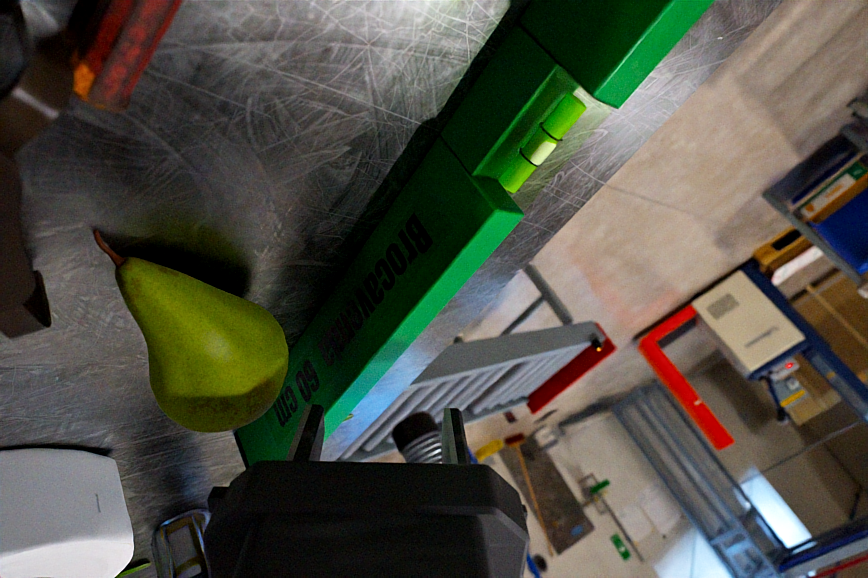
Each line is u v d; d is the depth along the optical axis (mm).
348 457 1731
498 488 206
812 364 4810
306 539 178
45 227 181
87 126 161
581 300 3301
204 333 217
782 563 7143
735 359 4740
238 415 233
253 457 365
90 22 136
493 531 195
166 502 426
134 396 287
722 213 3307
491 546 199
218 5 153
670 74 296
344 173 232
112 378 265
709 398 11551
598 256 2828
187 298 212
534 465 6593
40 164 163
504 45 215
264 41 168
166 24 139
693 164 2478
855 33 2223
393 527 184
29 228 179
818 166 3527
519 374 2074
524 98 209
